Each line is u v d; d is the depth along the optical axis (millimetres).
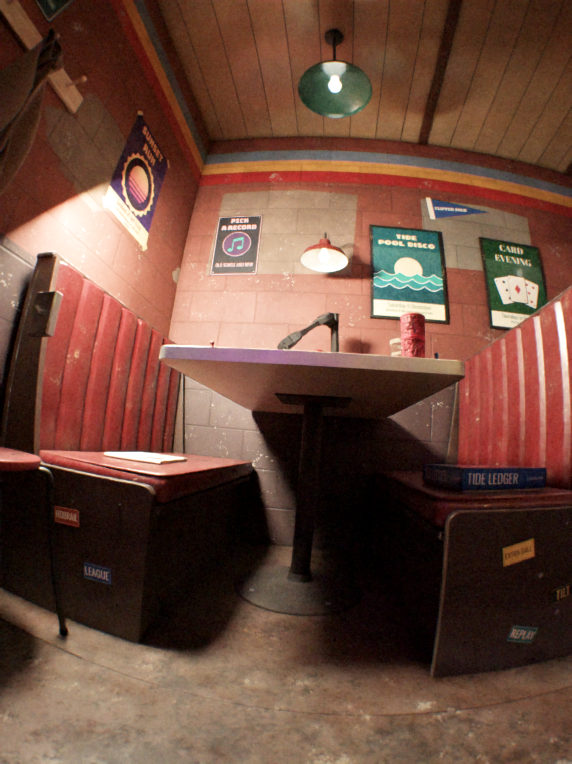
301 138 2279
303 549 1211
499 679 552
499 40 1167
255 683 610
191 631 814
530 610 612
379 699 551
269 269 2099
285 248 2114
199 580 1201
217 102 1981
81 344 1089
